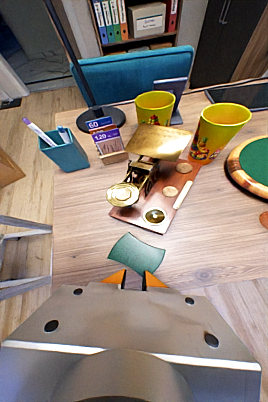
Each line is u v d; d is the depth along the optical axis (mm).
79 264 264
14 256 1011
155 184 297
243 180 278
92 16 1328
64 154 305
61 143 342
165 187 290
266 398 627
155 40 1698
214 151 290
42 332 64
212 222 278
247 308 772
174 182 295
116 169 360
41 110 1858
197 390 55
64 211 318
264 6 820
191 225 279
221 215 283
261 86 453
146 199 283
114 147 332
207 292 820
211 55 1280
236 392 55
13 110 1917
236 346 64
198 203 299
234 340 67
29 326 67
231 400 55
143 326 71
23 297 889
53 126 1676
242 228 268
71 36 1421
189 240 267
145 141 241
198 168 306
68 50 303
